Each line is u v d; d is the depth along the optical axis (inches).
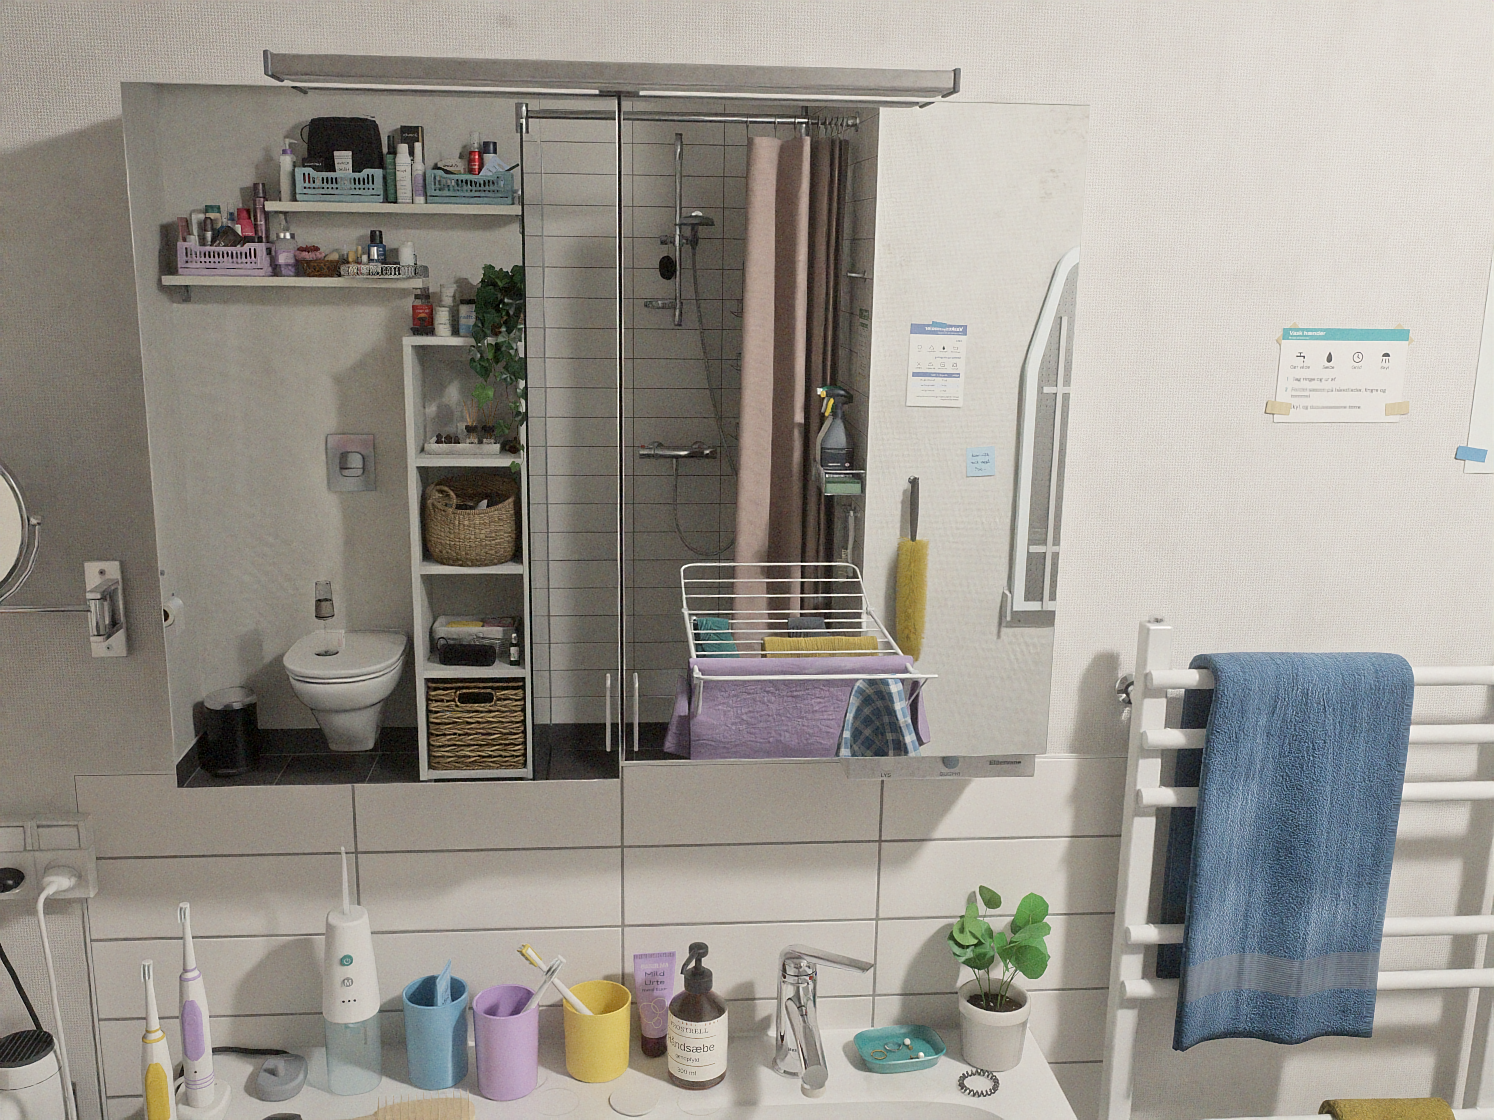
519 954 64.54
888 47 56.98
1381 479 63.01
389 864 63.01
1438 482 63.27
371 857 62.86
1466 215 60.60
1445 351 61.91
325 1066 63.43
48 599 59.14
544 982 60.40
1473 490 63.50
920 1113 61.83
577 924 64.44
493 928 64.17
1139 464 61.88
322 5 54.82
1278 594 63.84
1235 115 58.79
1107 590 63.09
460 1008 61.46
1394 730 61.30
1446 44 58.87
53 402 57.34
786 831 64.29
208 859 62.22
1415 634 64.87
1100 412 61.20
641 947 64.98
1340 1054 69.68
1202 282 60.28
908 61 57.17
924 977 66.60
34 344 56.77
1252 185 59.52
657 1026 64.21
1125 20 57.54
